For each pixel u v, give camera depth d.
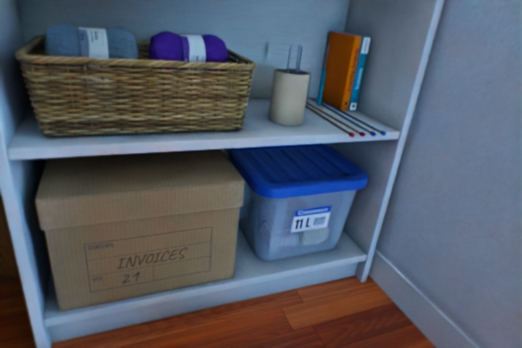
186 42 0.678
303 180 0.829
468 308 0.744
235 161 0.897
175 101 0.625
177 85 0.611
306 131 0.749
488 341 0.708
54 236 0.629
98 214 0.638
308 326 0.841
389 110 0.843
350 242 1.005
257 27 0.887
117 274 0.710
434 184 0.800
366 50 0.885
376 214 0.913
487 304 0.704
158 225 0.697
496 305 0.687
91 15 0.750
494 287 0.688
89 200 0.621
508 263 0.660
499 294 0.680
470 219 0.724
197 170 0.743
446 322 0.788
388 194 0.884
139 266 0.721
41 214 0.601
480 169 0.696
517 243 0.642
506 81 0.638
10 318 0.782
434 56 0.774
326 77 0.984
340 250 0.967
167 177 0.703
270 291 0.917
